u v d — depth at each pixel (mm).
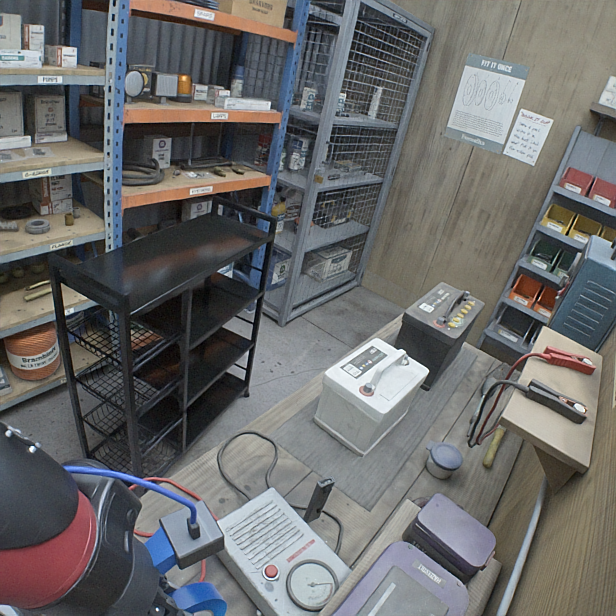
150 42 1902
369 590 458
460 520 548
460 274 2883
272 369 2345
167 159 2070
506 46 2208
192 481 837
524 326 2659
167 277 1201
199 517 325
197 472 859
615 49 1861
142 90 1582
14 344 1586
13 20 1127
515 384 594
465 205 2706
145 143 1995
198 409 1859
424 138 2728
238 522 710
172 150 2345
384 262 3244
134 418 1207
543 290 2413
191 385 1596
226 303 1635
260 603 621
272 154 2250
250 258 2711
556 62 2073
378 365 1027
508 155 2426
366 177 2866
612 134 2021
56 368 1785
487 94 2376
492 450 1048
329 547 771
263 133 2478
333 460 956
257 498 762
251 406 2071
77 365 1865
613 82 1819
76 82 1253
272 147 2234
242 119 1931
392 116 2815
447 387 1280
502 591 499
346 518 835
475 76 2381
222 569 692
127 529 272
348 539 793
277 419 1040
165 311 1507
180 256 1327
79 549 211
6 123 1337
